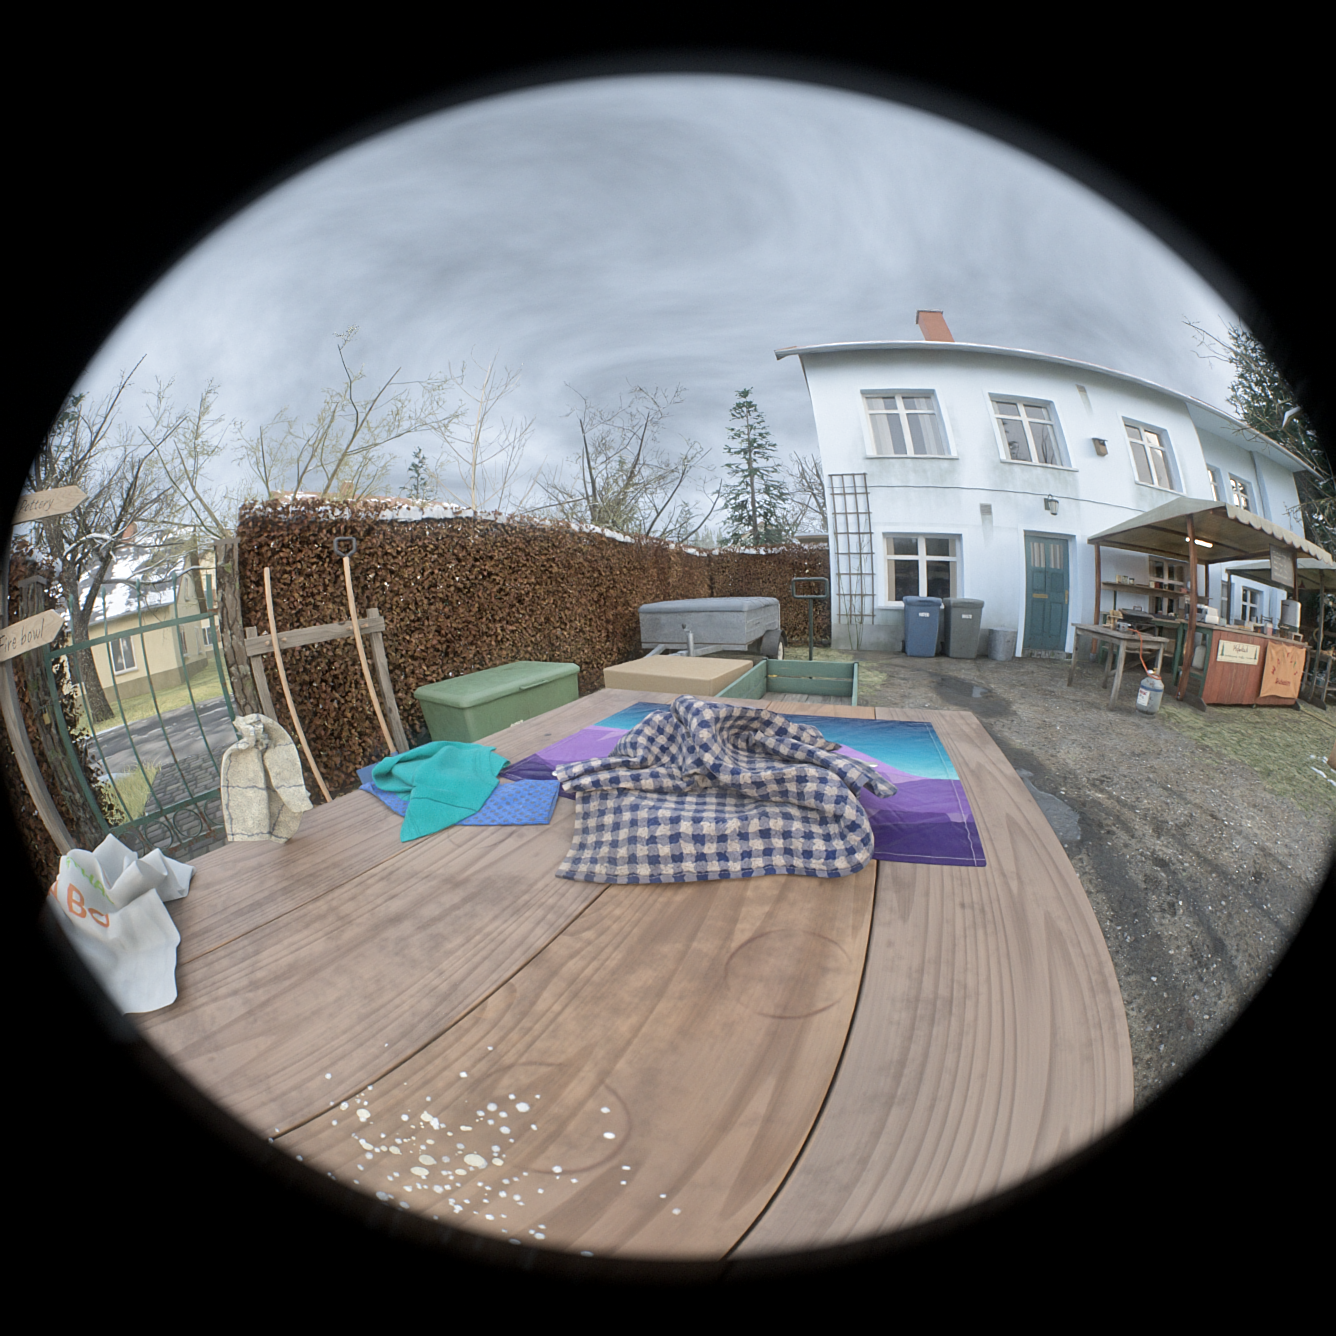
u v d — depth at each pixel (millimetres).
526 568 2684
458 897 206
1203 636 2162
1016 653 4127
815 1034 102
